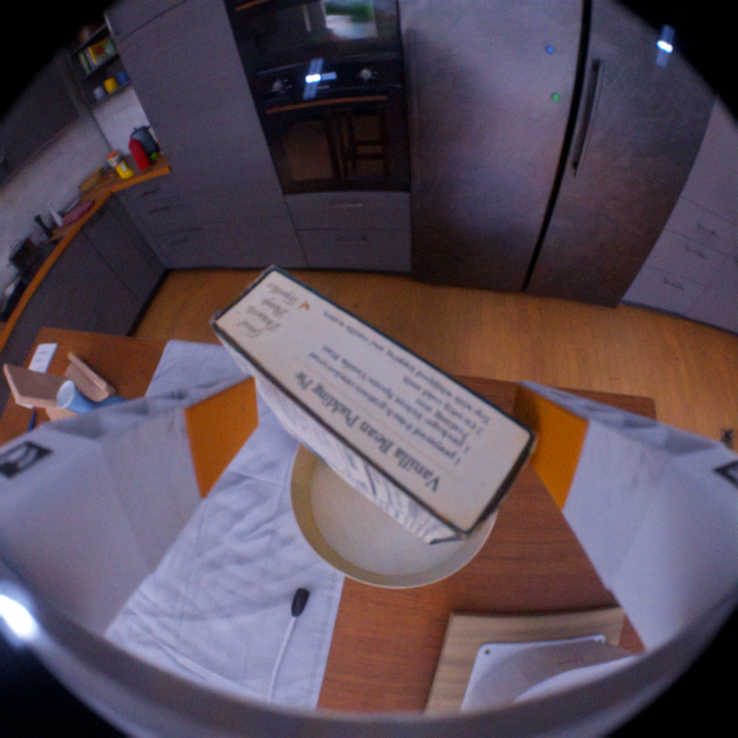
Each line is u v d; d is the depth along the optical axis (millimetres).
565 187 1013
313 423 89
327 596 245
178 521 54
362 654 214
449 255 1507
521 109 799
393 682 195
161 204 1509
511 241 1336
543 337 1535
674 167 701
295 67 824
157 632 221
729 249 853
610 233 1111
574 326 1544
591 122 704
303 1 571
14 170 754
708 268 1021
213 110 985
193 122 1032
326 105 964
